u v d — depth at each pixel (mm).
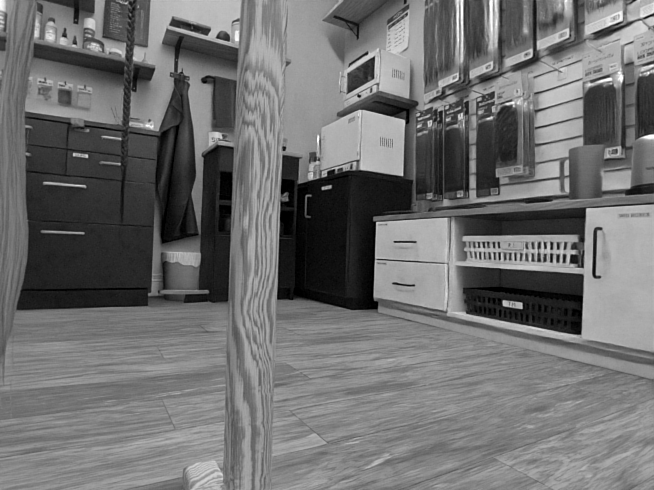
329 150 2441
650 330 1046
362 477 574
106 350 1192
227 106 2544
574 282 1536
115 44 2325
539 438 712
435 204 2193
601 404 884
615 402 897
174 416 755
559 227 1594
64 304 1883
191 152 2422
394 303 1986
